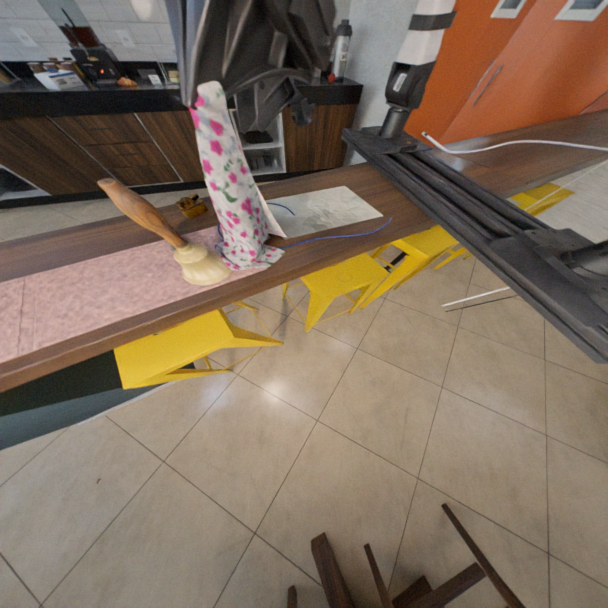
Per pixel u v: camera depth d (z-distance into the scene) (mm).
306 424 946
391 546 735
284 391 1026
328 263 326
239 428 930
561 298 222
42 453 861
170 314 235
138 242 303
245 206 193
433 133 1510
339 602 624
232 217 193
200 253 219
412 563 714
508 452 905
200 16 88
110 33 1304
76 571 685
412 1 1177
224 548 722
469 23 1077
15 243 295
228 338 473
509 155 537
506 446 917
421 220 355
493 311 1341
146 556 707
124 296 242
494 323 1288
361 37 1494
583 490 838
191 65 102
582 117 776
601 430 964
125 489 803
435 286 1453
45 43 1281
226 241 260
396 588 682
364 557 719
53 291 244
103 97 1275
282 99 254
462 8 1066
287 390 1029
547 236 271
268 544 732
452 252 1341
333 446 901
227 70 113
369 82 1635
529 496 823
